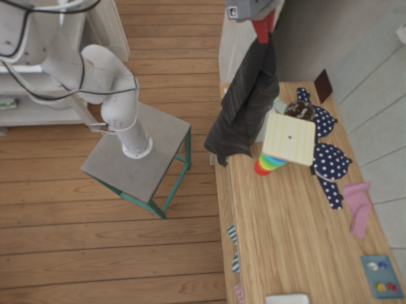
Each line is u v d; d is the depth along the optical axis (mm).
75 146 1532
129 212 1367
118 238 1304
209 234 1330
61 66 475
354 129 724
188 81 1794
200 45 1963
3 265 1232
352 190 661
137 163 881
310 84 846
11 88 1131
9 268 1227
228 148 664
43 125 1590
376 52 632
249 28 924
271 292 565
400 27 534
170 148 912
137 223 1342
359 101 698
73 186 1420
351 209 654
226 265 1087
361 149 698
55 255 1258
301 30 1049
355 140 721
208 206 1397
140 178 857
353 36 734
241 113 526
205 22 2088
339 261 599
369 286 576
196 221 1358
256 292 564
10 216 1335
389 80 596
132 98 658
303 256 601
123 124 655
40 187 1410
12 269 1225
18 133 1558
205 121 1647
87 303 1172
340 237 624
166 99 1716
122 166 874
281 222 636
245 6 283
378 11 641
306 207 655
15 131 1564
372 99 650
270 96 433
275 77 392
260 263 591
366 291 574
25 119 1426
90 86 537
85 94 548
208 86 1780
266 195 666
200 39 1994
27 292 1185
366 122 674
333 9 825
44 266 1235
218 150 693
